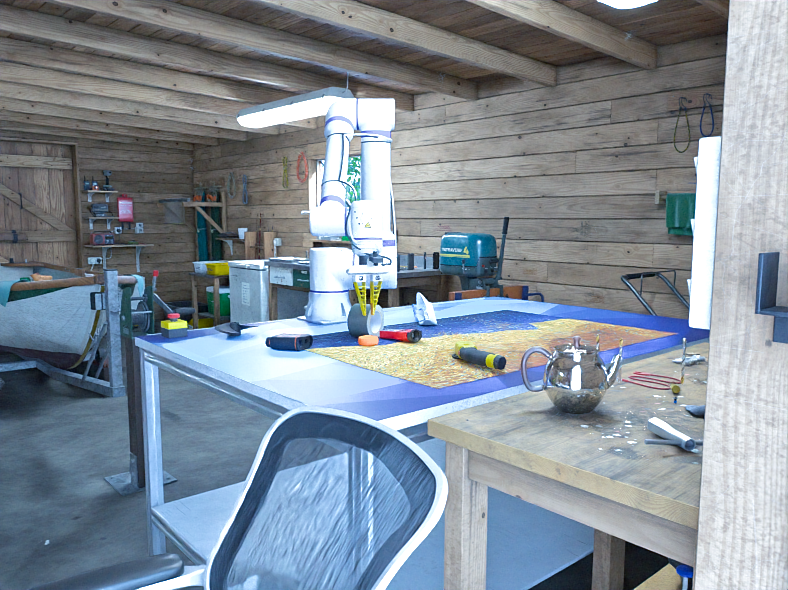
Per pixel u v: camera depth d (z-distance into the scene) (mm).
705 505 757
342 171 2328
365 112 2529
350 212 2146
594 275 4053
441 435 1221
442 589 1823
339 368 1821
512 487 1149
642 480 955
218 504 2362
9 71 4439
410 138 5181
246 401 1712
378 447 1083
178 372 2048
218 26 3325
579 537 2124
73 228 7419
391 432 1083
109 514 2805
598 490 978
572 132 4090
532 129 4311
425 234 5141
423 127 5079
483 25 3384
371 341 2119
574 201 4119
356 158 12744
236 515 1196
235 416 4201
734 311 717
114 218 7355
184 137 7306
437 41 3437
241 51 4005
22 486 3095
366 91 4806
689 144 3556
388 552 905
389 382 1667
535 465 1062
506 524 2213
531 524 2214
